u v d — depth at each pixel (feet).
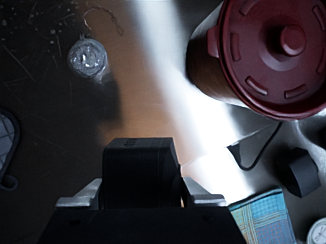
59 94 1.494
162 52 1.565
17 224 1.516
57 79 1.486
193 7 1.571
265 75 1.127
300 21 1.132
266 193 2.237
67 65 1.488
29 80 1.463
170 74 1.583
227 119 1.662
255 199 2.226
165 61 1.572
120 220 0.613
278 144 2.265
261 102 1.118
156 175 0.810
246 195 2.257
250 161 2.237
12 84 1.451
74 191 1.552
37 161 1.505
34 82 1.468
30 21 1.438
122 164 0.819
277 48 1.109
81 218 0.620
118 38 1.519
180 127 1.619
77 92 1.509
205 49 1.215
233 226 0.589
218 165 2.195
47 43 1.462
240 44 1.099
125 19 1.516
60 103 1.499
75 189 1.551
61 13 1.460
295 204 2.340
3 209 1.497
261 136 2.234
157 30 1.550
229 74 1.024
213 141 1.659
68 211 0.647
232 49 1.091
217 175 2.200
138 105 1.569
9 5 1.415
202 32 1.292
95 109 1.532
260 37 1.108
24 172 1.499
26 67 1.455
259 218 2.249
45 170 1.516
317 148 2.328
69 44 1.480
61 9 1.458
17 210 1.510
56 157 1.520
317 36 1.151
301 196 2.117
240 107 1.669
